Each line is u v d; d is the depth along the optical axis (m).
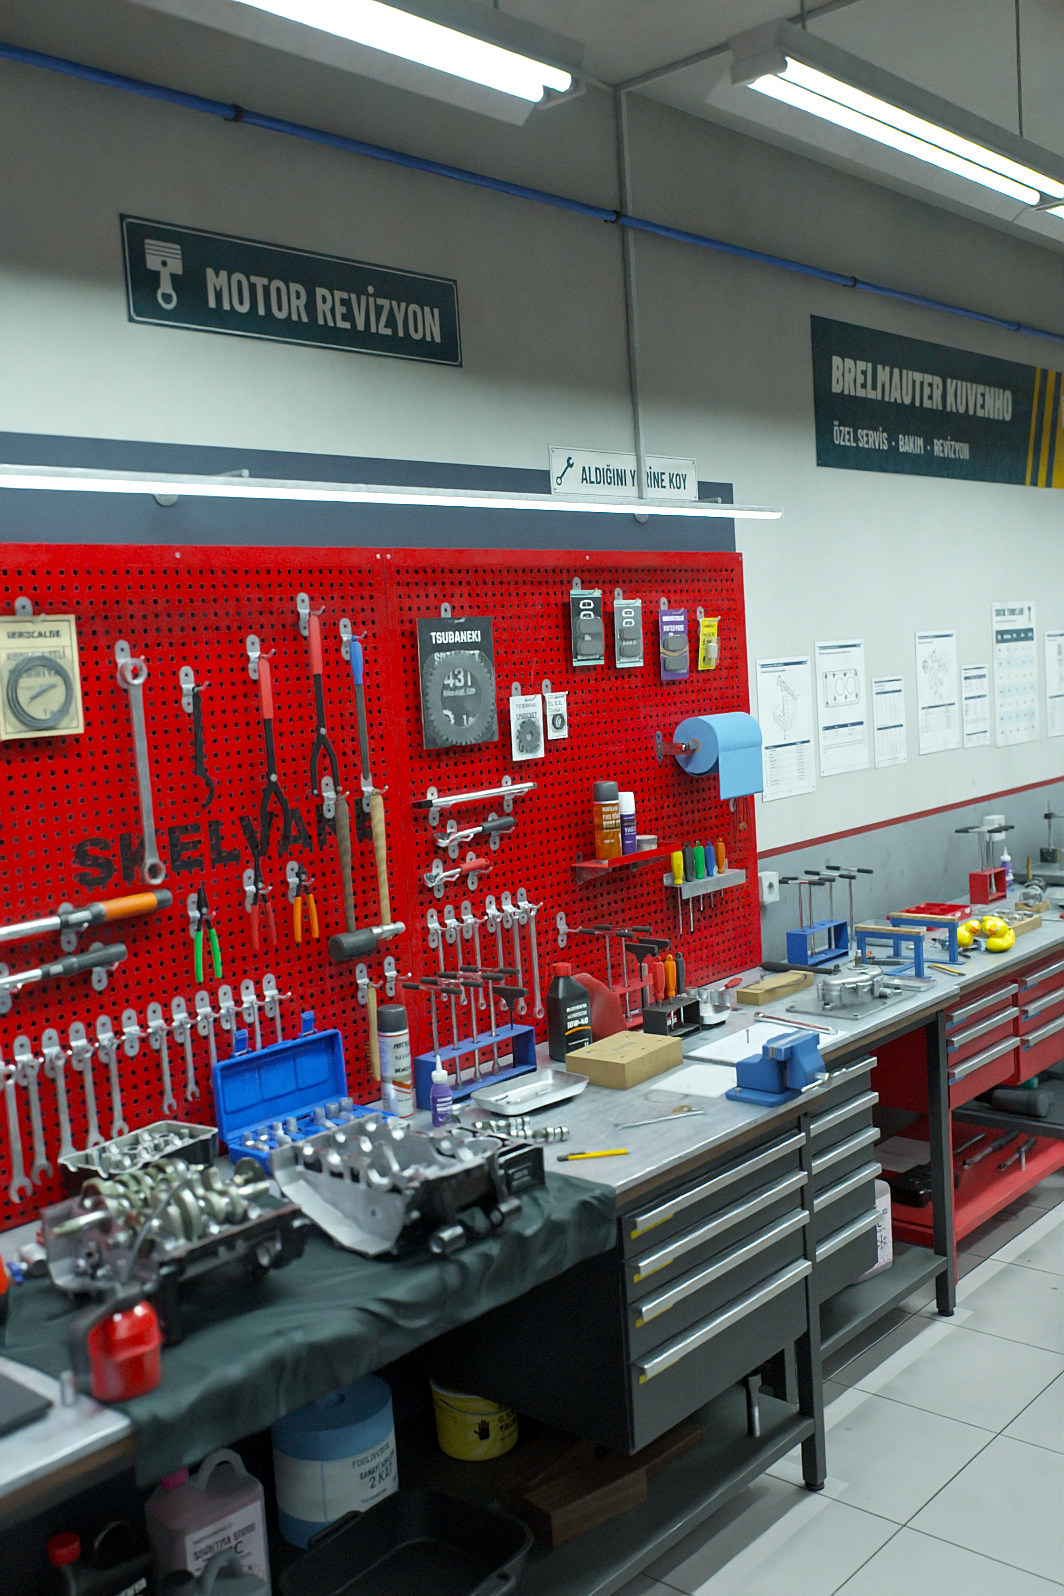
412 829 3.369
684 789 4.127
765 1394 3.718
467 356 3.525
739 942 4.336
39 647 2.651
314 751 3.111
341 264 3.231
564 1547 2.848
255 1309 2.259
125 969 2.866
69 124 2.751
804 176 4.595
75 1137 2.753
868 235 4.885
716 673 4.231
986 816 5.589
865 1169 3.690
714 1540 3.128
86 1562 2.476
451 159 3.476
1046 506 5.941
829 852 4.764
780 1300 3.152
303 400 3.164
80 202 2.770
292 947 3.120
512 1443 3.212
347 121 3.242
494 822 3.528
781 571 4.534
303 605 3.126
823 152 4.563
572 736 3.773
